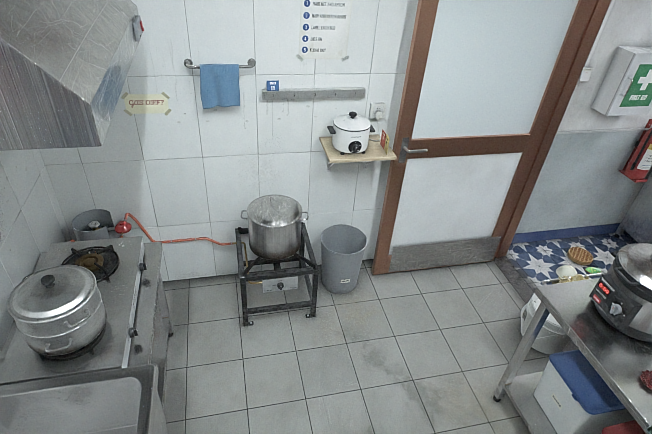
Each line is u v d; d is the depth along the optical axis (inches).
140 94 84.68
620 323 65.68
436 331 106.92
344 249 117.98
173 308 107.14
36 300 56.80
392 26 87.74
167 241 105.88
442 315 111.11
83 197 94.90
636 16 98.92
